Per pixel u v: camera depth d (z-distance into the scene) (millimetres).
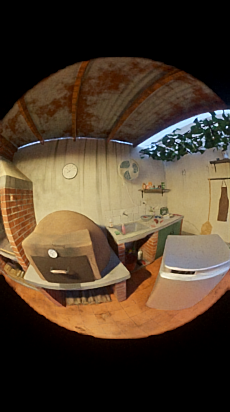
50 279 335
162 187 2173
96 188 1553
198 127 599
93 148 1488
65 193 1328
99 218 1589
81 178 1435
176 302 278
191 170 1574
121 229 1627
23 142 699
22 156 842
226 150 608
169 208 2299
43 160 1101
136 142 1685
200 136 765
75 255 461
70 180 1356
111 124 1090
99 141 1524
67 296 519
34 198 1067
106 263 730
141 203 1938
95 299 610
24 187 764
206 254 382
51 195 1219
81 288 415
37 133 691
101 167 1574
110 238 1444
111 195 1673
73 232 631
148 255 1539
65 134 1117
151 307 445
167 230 1574
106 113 820
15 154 718
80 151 1392
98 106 659
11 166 560
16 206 553
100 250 719
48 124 690
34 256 313
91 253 506
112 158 1654
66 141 1255
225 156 628
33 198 1057
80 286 408
